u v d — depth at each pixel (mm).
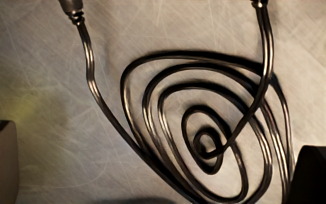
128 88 264
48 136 324
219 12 212
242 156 261
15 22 268
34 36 269
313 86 216
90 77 251
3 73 301
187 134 268
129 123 278
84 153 319
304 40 204
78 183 345
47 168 349
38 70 286
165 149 283
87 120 296
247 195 279
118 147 300
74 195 357
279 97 221
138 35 238
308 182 90
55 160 338
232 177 275
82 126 302
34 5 254
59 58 272
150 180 308
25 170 363
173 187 292
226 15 211
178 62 239
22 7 259
